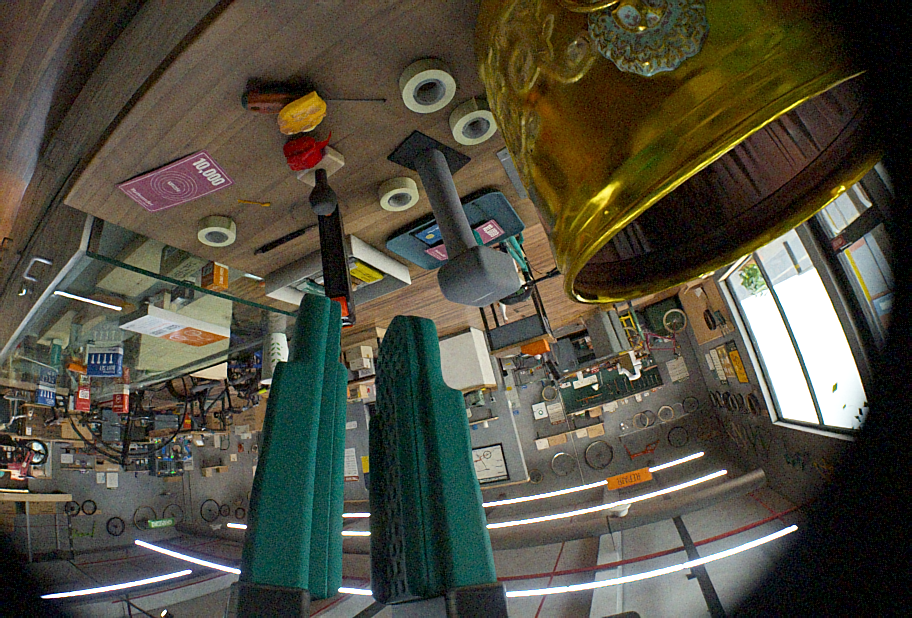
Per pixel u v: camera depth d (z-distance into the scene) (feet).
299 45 1.015
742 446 15.901
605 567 11.282
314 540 0.174
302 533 0.172
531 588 13.368
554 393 28.246
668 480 21.507
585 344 27.604
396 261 2.406
